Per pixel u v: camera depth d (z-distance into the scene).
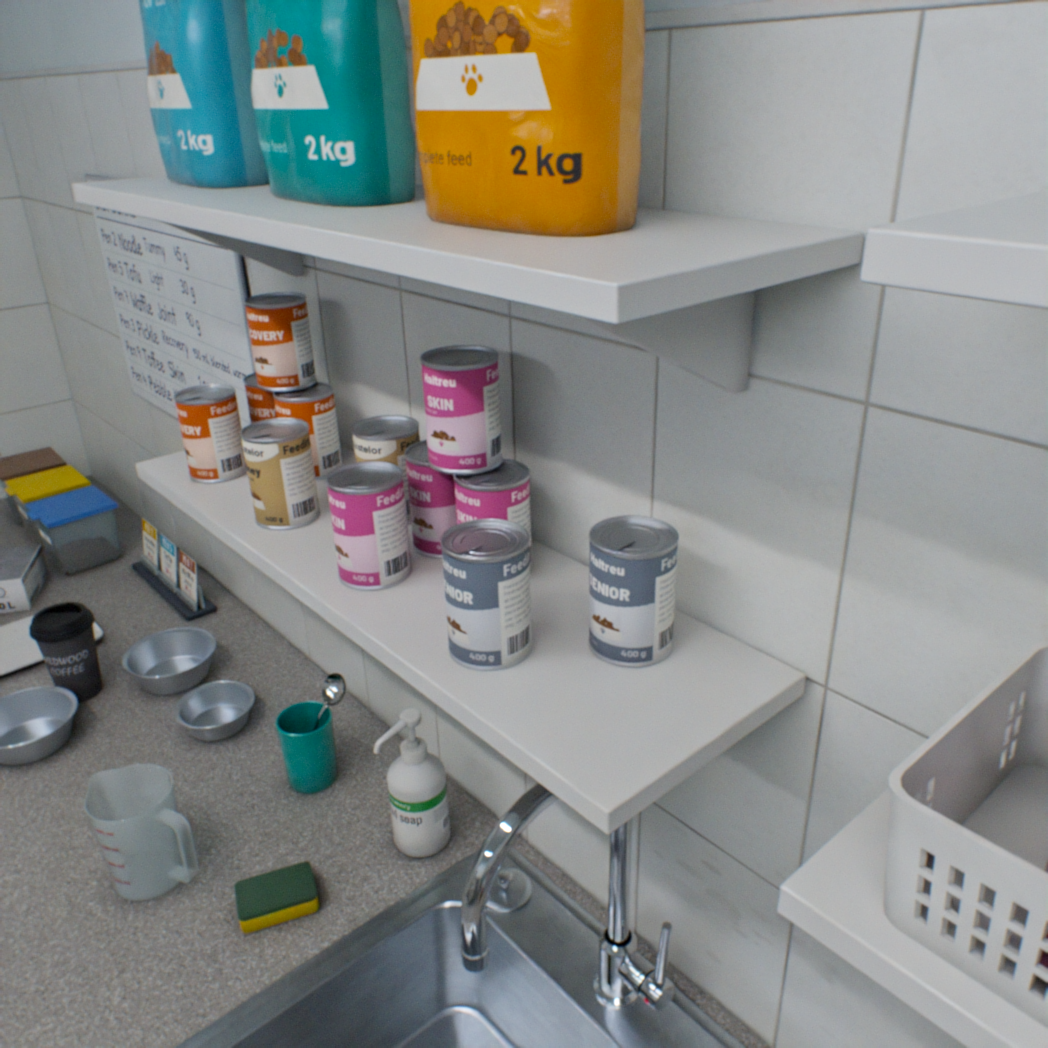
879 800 0.577
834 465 0.694
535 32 0.567
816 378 0.683
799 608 0.763
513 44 0.581
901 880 0.475
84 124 1.695
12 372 2.267
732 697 0.742
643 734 0.703
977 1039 0.445
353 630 0.861
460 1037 1.162
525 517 0.900
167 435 1.881
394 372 1.134
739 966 0.972
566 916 1.118
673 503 0.836
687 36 0.678
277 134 0.828
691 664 0.785
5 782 1.364
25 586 1.809
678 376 0.785
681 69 0.690
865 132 0.599
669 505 0.841
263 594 1.736
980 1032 0.442
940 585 0.658
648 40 0.704
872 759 0.753
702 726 0.710
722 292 0.532
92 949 1.094
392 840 1.241
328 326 1.226
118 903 1.155
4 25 1.875
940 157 0.568
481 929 0.801
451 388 0.856
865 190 0.611
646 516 0.799
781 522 0.749
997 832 0.547
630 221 0.635
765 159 0.660
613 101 0.586
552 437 0.939
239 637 1.711
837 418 0.680
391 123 0.783
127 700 1.541
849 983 0.854
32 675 1.615
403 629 0.847
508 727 0.714
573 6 0.554
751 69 0.647
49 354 2.310
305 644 1.649
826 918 0.499
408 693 1.386
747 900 0.929
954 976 0.464
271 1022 1.008
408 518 1.045
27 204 2.144
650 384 0.813
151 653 1.625
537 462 0.971
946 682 0.678
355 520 0.880
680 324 0.647
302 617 1.620
